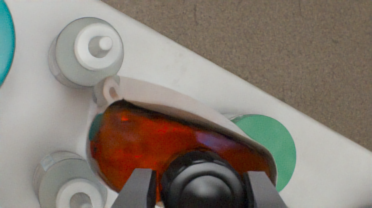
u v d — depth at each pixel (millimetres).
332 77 1540
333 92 1541
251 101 619
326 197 644
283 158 533
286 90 1505
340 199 649
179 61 598
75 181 441
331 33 1537
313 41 1523
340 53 1545
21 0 556
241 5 1469
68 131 569
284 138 533
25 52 558
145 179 251
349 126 1555
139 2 1401
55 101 566
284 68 1502
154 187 251
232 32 1464
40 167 525
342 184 649
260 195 235
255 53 1481
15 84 555
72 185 440
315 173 640
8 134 554
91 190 443
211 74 607
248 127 524
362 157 656
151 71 590
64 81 519
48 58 544
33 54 560
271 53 1492
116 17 580
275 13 1494
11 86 554
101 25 445
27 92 559
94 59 442
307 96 1521
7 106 554
